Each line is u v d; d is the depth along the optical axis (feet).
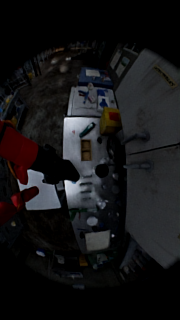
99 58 2.825
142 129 0.780
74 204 2.172
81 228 2.173
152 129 0.634
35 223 4.148
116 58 1.336
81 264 3.217
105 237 2.289
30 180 1.965
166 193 0.506
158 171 0.618
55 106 4.799
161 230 0.435
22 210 3.957
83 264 3.255
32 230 3.954
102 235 2.268
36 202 1.970
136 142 0.916
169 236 0.305
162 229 0.428
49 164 0.760
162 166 0.568
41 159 0.605
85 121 2.306
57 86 4.756
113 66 1.916
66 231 4.699
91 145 2.167
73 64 5.020
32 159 0.515
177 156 0.406
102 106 2.371
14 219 2.943
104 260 1.992
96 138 2.362
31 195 1.546
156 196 0.623
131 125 0.969
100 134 2.391
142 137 0.715
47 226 4.388
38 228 4.156
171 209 0.412
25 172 0.508
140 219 0.802
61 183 4.088
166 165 0.523
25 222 3.694
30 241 3.602
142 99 0.637
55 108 4.804
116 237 2.427
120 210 2.468
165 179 0.533
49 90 4.598
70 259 3.776
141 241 0.652
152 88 0.430
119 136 2.522
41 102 4.499
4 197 2.725
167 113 0.407
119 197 2.466
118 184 2.466
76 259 3.910
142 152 0.904
